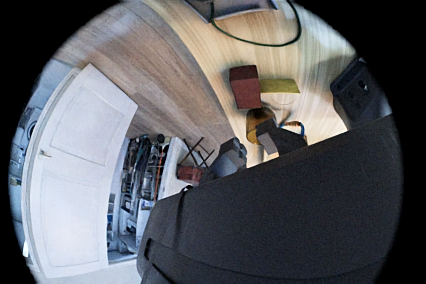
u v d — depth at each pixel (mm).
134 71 668
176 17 54
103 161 908
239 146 89
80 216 661
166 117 1449
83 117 583
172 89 952
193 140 2070
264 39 81
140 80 795
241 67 149
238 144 87
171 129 1764
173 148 1952
